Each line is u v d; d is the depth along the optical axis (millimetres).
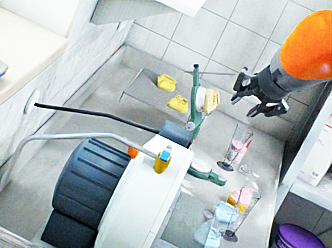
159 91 2961
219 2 2929
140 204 1655
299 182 2758
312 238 3001
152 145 1724
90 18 2134
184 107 2736
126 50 3027
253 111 1921
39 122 2132
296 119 3014
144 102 2685
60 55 1934
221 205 2321
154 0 2093
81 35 2124
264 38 2942
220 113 3019
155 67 3028
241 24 2940
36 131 2151
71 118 2470
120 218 1656
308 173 2778
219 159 2654
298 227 3033
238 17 2934
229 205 2320
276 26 2921
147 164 1684
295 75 1715
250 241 2257
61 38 1946
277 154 2897
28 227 1881
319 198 2730
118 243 1671
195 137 2705
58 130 2366
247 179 2606
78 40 2117
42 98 2017
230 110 3029
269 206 2500
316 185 2793
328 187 2824
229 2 2923
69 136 1666
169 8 2093
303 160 2694
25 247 1303
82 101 2570
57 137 1663
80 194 1728
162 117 2763
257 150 2853
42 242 1811
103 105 2651
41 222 1920
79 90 2486
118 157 1771
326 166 2751
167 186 1670
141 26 3006
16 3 1961
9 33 1840
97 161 1742
